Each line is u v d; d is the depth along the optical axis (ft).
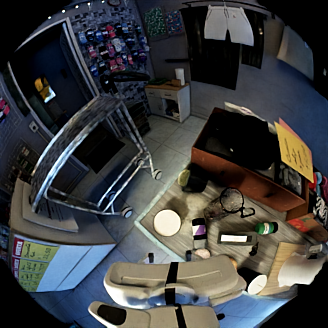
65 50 1.737
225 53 2.247
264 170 0.969
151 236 1.259
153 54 3.967
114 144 5.679
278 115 2.618
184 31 2.238
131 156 4.991
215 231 1.163
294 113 1.928
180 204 1.447
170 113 5.928
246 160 0.974
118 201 3.876
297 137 0.890
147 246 2.880
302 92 1.102
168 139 5.194
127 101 4.702
